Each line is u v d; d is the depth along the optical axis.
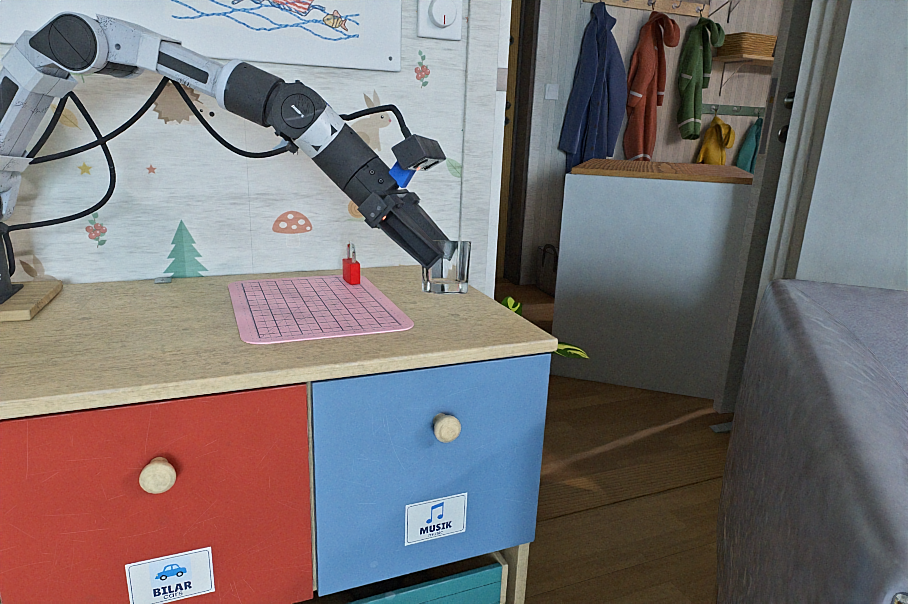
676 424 2.003
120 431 0.610
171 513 0.654
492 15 1.084
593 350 2.280
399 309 0.872
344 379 0.690
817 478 0.426
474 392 0.763
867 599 0.310
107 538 0.635
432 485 0.778
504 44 1.118
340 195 1.080
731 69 3.829
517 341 0.770
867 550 0.324
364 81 1.042
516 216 3.577
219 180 0.997
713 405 2.095
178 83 0.740
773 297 0.813
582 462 1.754
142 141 0.939
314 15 0.972
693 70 3.578
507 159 3.553
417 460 0.758
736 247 2.038
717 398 2.074
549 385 2.263
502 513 0.837
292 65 0.991
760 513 0.587
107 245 0.960
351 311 0.854
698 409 2.118
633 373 2.257
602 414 2.052
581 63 3.313
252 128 0.994
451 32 1.065
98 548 0.634
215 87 0.679
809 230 1.514
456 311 0.881
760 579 0.538
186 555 0.674
